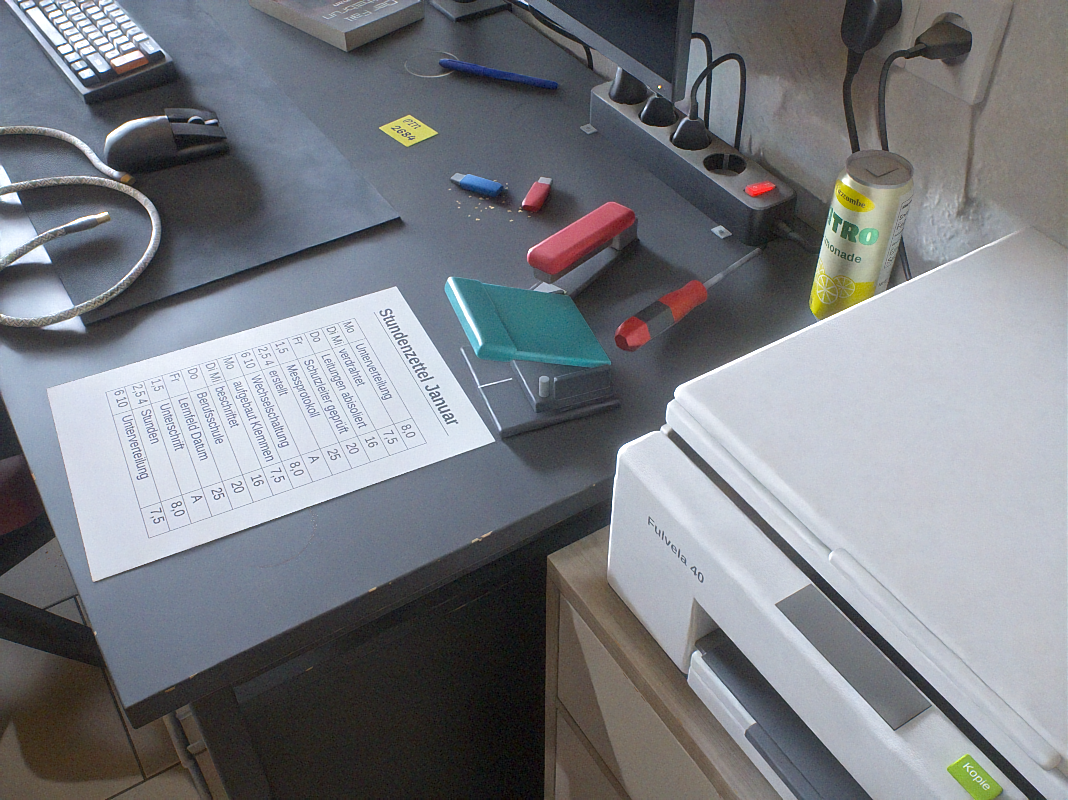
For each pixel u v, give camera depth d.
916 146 0.906
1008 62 0.800
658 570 0.672
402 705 0.995
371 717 0.979
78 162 1.096
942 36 0.811
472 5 1.339
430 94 1.196
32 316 0.926
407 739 1.038
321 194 1.050
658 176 1.070
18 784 1.406
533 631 1.042
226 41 1.285
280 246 0.990
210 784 1.404
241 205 1.038
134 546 0.745
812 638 0.559
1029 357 0.663
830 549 0.571
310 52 1.270
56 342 0.901
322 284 0.954
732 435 0.618
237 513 0.766
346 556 0.739
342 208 1.033
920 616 0.530
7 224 1.024
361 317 0.920
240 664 0.689
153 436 0.821
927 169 0.905
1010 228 0.855
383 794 1.079
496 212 1.031
